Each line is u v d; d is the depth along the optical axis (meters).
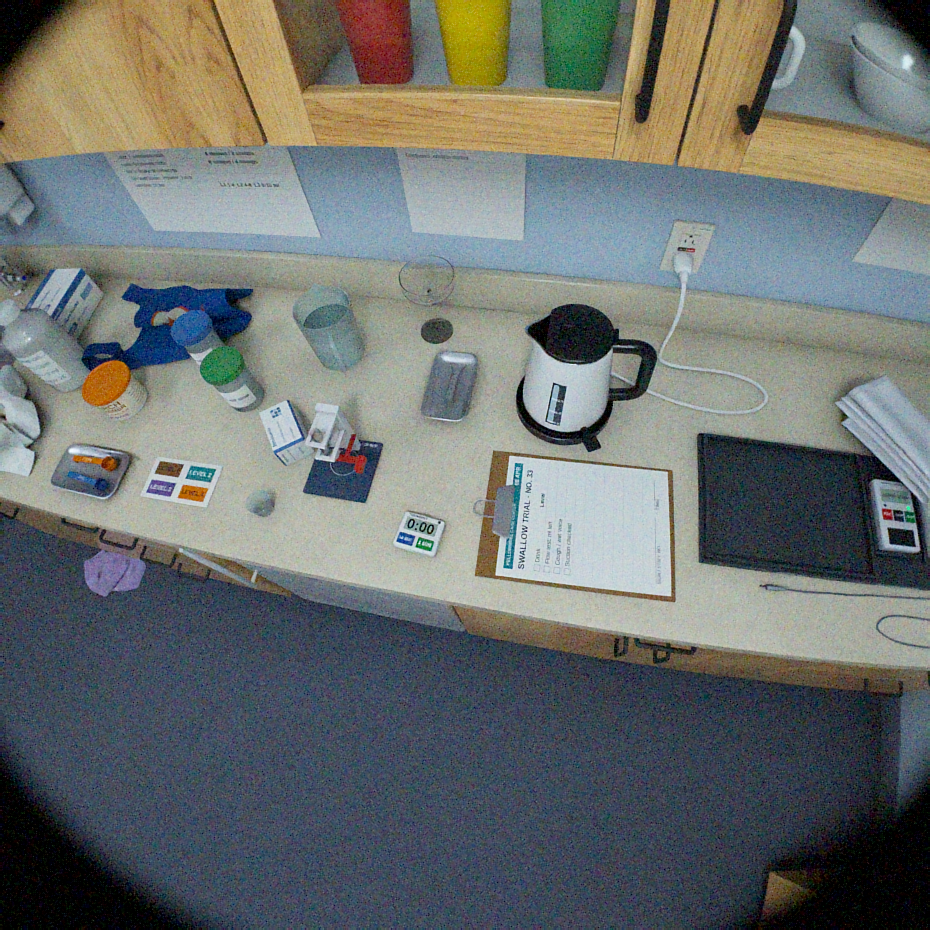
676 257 0.894
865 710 1.403
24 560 1.821
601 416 0.920
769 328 0.988
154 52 0.419
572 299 1.031
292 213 0.989
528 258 0.987
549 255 0.971
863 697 1.422
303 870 1.304
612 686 1.513
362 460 0.853
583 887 1.250
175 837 1.348
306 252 1.086
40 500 0.943
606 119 0.416
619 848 1.294
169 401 1.040
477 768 1.426
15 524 1.901
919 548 0.757
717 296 0.956
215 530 0.892
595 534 0.842
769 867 1.220
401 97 0.432
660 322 1.039
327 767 1.446
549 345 0.774
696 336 1.035
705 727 1.433
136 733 1.505
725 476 0.869
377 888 1.277
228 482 0.938
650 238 0.890
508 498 0.877
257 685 1.572
